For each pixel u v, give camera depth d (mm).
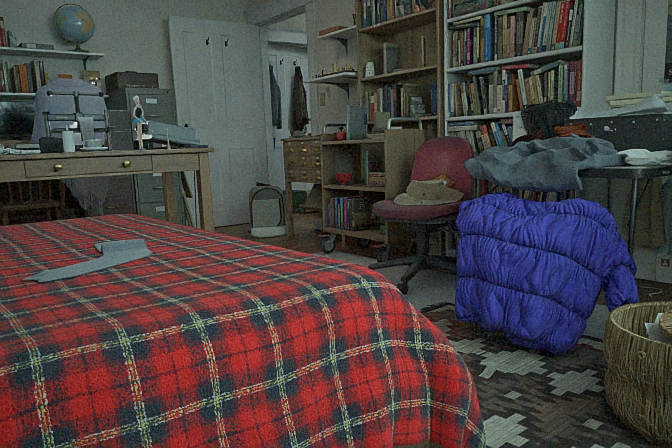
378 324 809
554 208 1944
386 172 3389
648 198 2772
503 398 1646
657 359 1315
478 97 3274
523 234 1884
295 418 699
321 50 4854
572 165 1981
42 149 2662
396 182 3446
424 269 3080
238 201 5703
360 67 4051
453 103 3417
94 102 3688
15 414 526
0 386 531
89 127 2972
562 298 1889
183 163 3018
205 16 5502
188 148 2998
